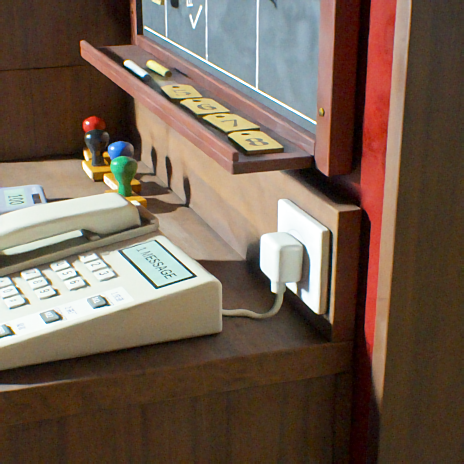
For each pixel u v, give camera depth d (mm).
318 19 804
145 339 840
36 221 914
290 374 857
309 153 838
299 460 904
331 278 835
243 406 862
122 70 1086
